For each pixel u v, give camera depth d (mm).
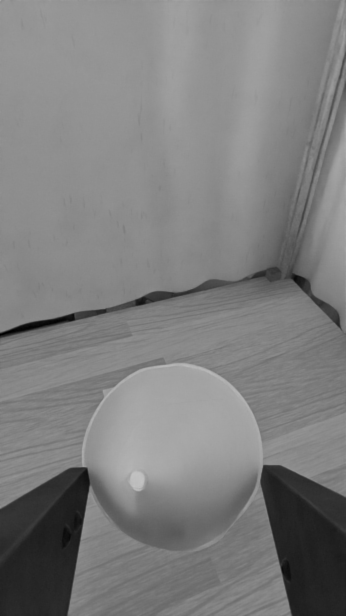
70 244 517
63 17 359
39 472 410
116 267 562
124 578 341
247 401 479
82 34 372
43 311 571
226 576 343
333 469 416
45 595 94
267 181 559
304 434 447
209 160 509
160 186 515
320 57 472
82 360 524
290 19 429
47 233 495
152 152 484
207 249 611
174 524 103
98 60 392
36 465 416
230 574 344
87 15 365
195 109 455
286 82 476
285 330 571
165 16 393
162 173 503
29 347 541
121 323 578
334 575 85
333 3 437
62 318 1162
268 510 139
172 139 474
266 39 432
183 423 103
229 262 632
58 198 471
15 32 357
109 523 374
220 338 558
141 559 352
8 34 356
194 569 347
